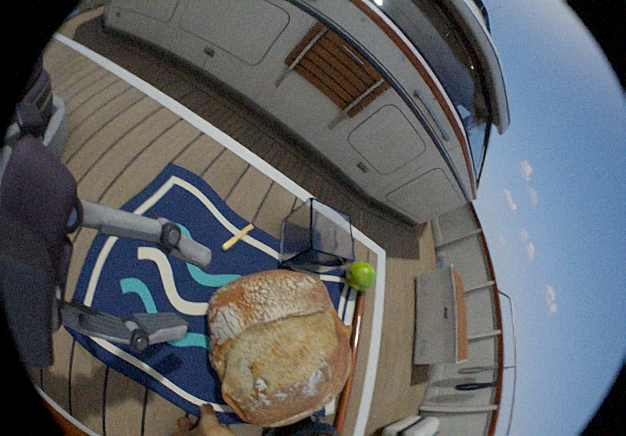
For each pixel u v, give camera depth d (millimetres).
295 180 1234
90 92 92
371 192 1590
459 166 1255
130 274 134
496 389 809
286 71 903
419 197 1684
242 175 285
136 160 168
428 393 1326
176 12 435
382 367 1123
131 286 131
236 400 110
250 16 592
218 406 135
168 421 85
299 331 156
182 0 366
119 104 146
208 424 91
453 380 1259
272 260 268
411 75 790
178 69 827
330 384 149
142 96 180
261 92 1036
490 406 706
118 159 147
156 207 178
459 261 2335
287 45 766
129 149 161
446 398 1136
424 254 2364
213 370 156
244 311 151
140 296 135
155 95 204
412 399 1199
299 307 170
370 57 765
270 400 115
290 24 652
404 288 1683
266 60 850
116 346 90
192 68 854
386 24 578
